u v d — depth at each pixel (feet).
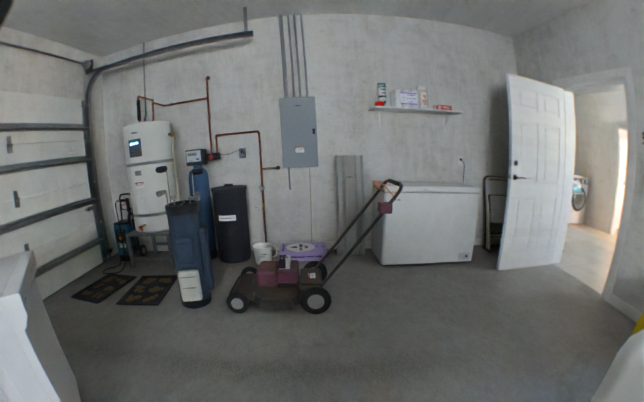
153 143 9.287
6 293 2.110
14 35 5.430
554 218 6.937
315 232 11.291
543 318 4.861
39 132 7.410
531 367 3.635
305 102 9.548
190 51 9.824
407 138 9.717
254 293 7.211
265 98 10.064
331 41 9.059
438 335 5.345
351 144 10.123
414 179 10.115
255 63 9.701
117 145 11.375
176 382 4.713
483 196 9.601
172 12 7.738
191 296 7.127
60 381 2.939
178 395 4.389
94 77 9.405
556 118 5.967
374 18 8.495
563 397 2.665
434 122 9.349
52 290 8.181
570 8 3.717
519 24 6.212
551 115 6.001
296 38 9.035
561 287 5.876
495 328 5.083
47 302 7.624
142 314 7.136
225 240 10.305
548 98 5.853
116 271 10.231
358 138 10.019
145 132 9.060
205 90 10.245
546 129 6.173
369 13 8.371
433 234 8.530
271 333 6.197
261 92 10.014
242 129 10.524
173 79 10.249
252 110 10.261
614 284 4.167
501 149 9.084
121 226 10.868
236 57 9.712
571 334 3.962
